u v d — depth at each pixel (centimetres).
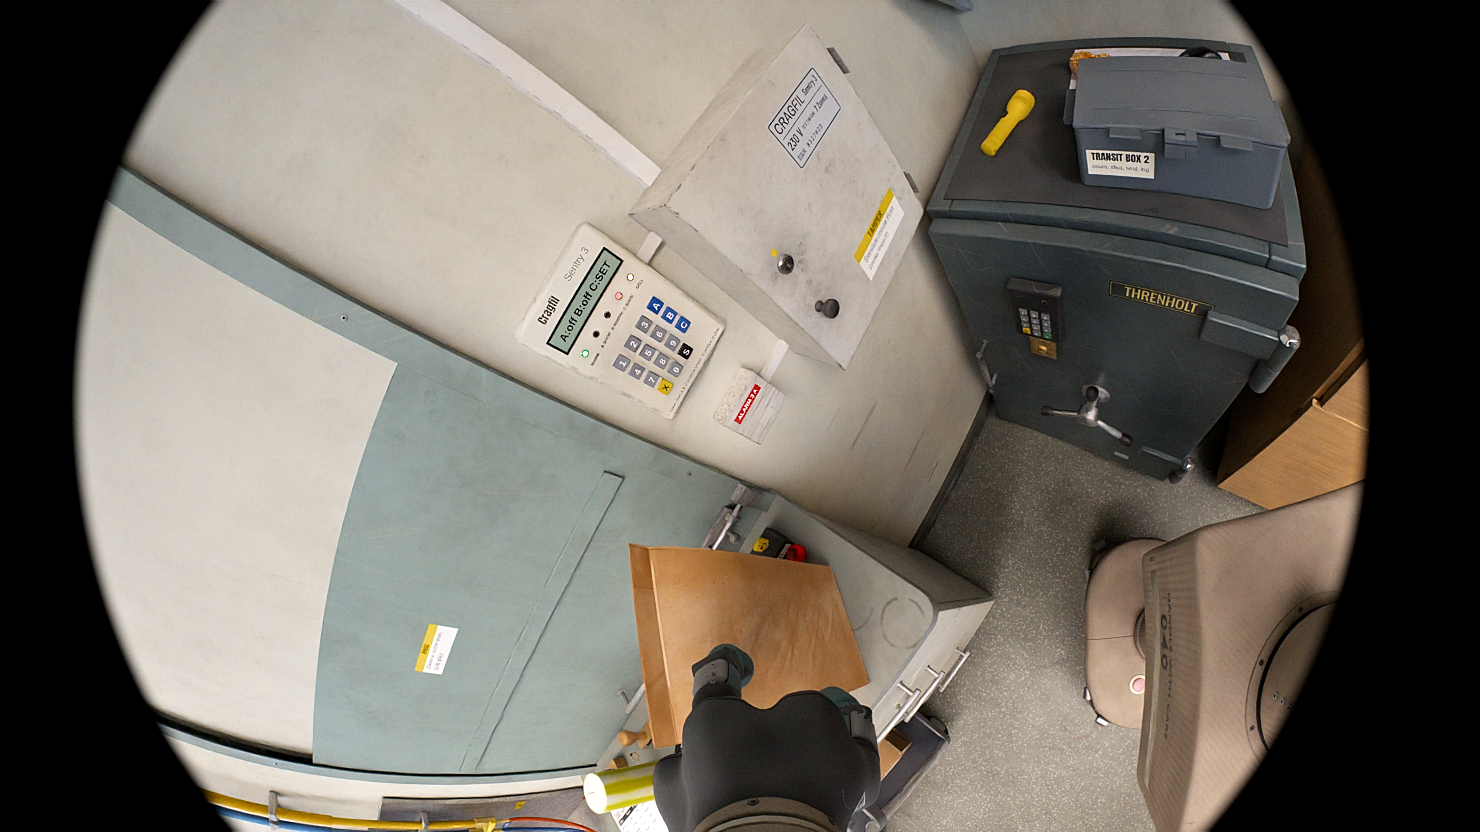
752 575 41.9
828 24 46.7
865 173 46.5
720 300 52.7
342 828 35.0
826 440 76.0
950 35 63.3
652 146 40.7
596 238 38.4
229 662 23.6
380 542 34.2
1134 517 83.5
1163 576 29.6
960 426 119.1
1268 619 13.1
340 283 27.4
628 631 59.8
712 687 16.8
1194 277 30.6
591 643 56.1
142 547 15.8
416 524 36.4
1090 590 71.5
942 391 101.9
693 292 50.1
